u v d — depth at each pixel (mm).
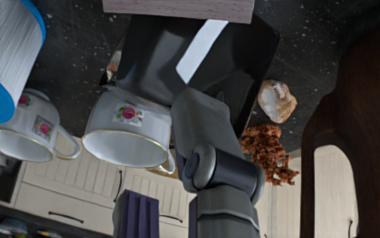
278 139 427
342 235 1726
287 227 2094
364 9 229
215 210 67
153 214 125
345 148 231
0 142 388
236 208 68
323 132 235
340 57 248
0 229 1501
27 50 260
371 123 195
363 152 201
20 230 1362
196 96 102
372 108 194
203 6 156
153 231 119
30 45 264
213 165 72
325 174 1989
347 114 215
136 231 115
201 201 68
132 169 1786
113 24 277
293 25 255
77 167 1615
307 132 240
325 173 1991
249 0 152
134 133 297
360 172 203
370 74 198
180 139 91
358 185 205
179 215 1848
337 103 233
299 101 347
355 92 207
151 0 157
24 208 1400
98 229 1564
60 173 1555
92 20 274
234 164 75
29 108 349
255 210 74
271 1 237
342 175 1877
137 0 157
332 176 1937
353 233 1672
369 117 196
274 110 336
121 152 377
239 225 66
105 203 1633
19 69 252
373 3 222
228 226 64
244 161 78
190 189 73
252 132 396
